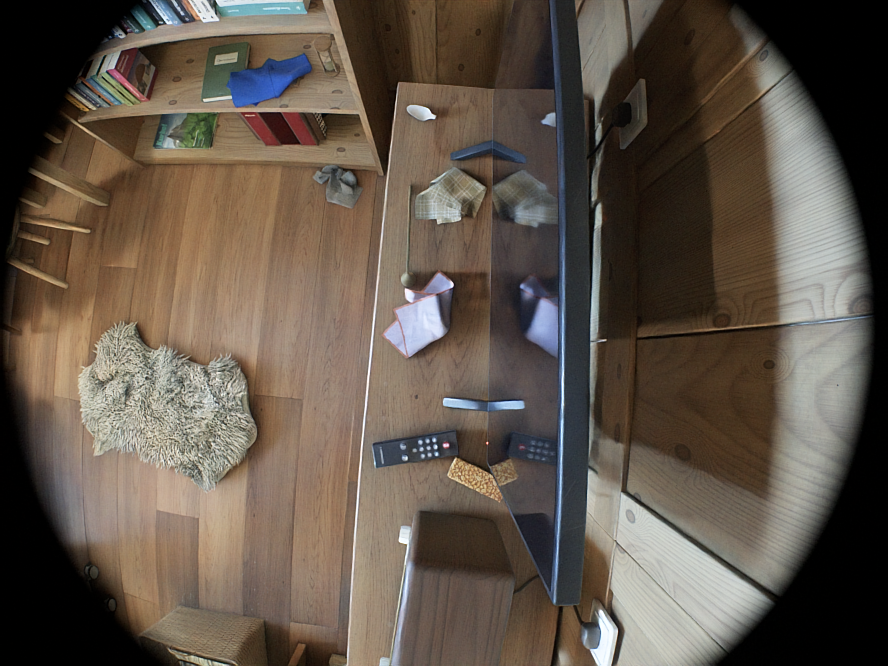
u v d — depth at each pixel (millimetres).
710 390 410
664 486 476
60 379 1522
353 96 1077
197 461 1441
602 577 584
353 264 1563
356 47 962
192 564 1463
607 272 722
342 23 820
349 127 1516
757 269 350
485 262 793
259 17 819
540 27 369
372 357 777
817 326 275
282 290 1554
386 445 745
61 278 1558
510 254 527
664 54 528
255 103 1153
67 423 1506
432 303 755
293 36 1178
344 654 1437
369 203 1584
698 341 440
